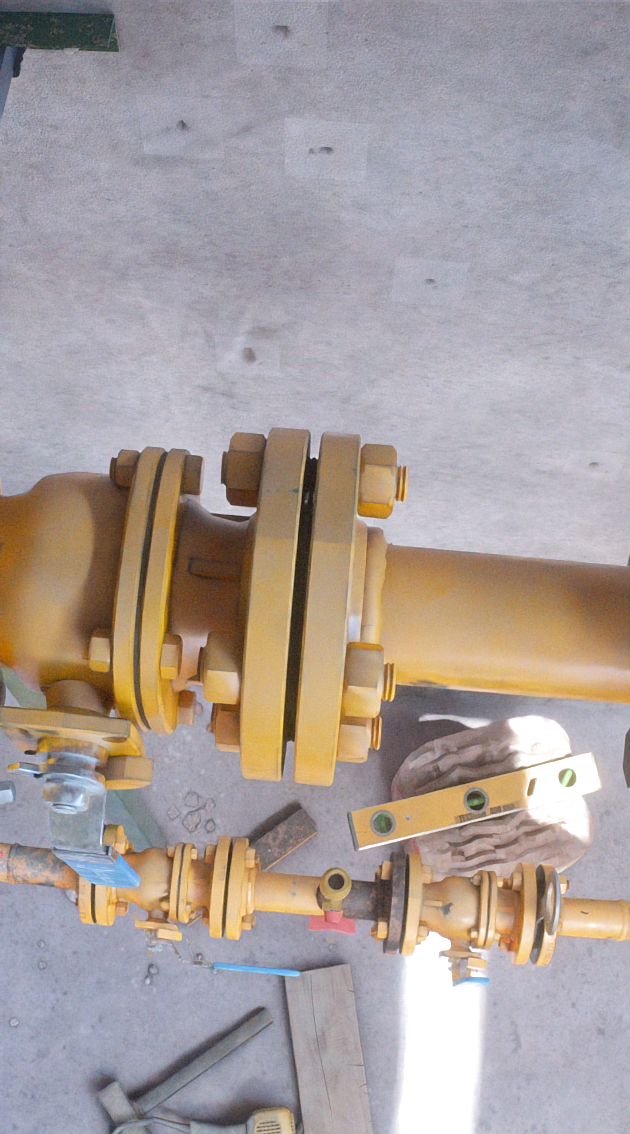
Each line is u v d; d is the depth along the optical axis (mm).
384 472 521
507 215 986
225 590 529
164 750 2213
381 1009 2062
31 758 2209
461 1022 2052
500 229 1004
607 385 1215
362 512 533
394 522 1581
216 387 1302
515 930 1546
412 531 1602
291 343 1206
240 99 891
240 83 875
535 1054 2033
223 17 815
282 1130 1924
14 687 1115
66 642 521
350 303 1131
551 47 808
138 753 542
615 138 885
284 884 1568
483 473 1426
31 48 851
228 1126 1953
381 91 868
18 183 1006
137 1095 2017
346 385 1271
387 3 788
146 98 899
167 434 1414
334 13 802
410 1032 2048
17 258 1110
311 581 486
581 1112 1999
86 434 1433
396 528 1598
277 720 500
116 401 1351
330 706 494
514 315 1120
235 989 2075
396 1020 2055
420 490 1486
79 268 1117
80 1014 2062
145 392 1326
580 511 1494
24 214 1046
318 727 500
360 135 916
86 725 514
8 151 968
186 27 826
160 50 850
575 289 1071
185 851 1564
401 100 875
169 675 510
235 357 1242
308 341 1199
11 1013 2062
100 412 1378
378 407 1308
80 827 561
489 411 1291
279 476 505
